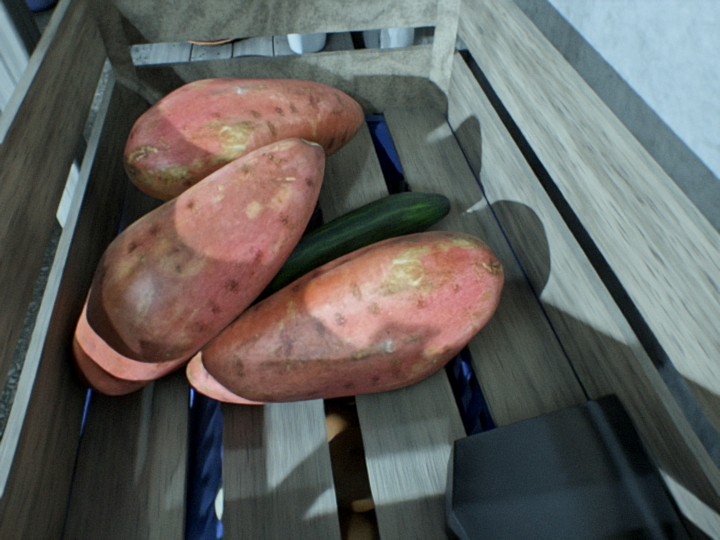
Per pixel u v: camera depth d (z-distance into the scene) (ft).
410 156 1.707
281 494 0.993
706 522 0.828
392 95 1.850
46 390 0.955
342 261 1.054
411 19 1.672
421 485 1.006
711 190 1.004
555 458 0.930
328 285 0.988
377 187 1.601
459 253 1.012
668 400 0.900
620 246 0.965
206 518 1.781
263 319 1.003
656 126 1.143
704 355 0.790
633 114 1.218
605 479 0.905
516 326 1.257
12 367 3.175
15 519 0.814
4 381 0.824
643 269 0.908
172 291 0.933
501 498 0.883
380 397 1.127
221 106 1.203
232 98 1.220
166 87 1.700
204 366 1.031
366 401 1.121
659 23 1.103
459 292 1.000
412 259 0.978
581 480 0.904
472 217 1.513
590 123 1.013
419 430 1.079
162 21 1.555
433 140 1.767
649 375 0.932
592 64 1.366
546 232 1.235
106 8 1.483
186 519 1.778
